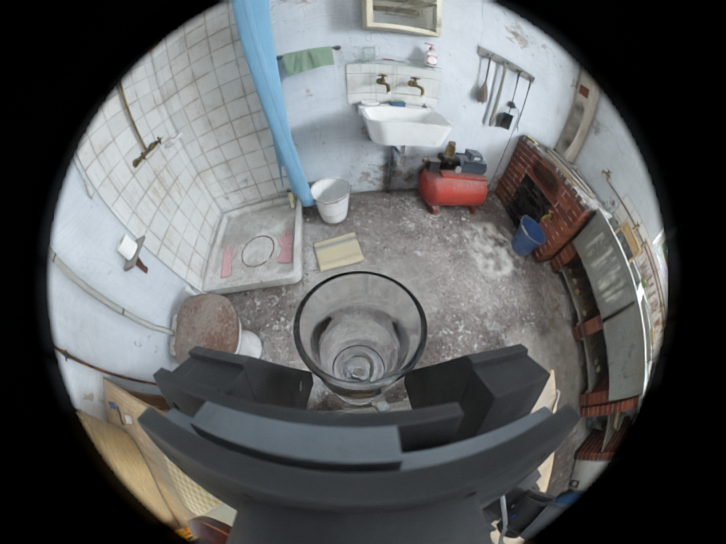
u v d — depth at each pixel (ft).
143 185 1.778
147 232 2.108
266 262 4.370
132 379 1.268
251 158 3.768
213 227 4.522
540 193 3.538
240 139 3.216
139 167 1.526
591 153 1.925
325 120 3.379
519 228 4.118
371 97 2.944
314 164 4.419
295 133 3.532
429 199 4.660
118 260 1.425
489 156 4.321
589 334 2.600
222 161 3.546
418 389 0.323
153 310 2.238
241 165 3.847
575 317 3.511
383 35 1.544
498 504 0.312
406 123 2.497
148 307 2.115
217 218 4.717
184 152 2.782
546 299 3.868
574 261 3.680
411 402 0.358
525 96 2.126
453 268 4.348
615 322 1.585
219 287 3.885
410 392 0.374
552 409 0.688
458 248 4.592
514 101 2.426
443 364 0.230
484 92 2.355
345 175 4.887
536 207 3.834
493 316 3.801
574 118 1.650
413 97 2.932
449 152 3.665
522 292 4.006
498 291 4.056
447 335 3.698
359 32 1.477
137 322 1.707
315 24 1.182
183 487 0.411
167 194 2.548
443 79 2.425
